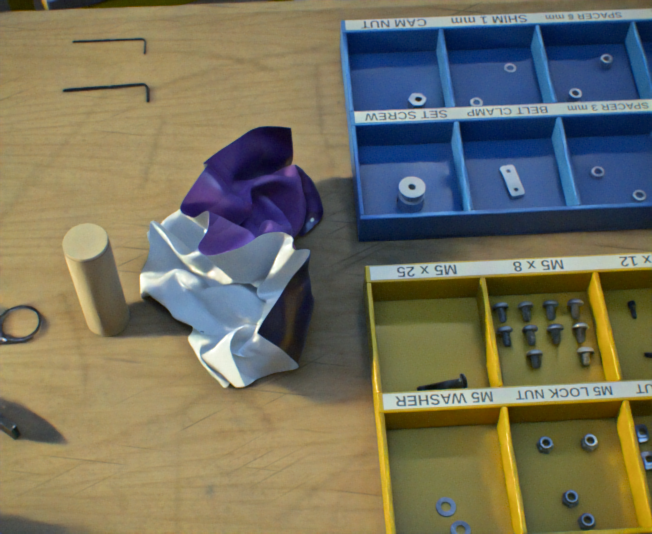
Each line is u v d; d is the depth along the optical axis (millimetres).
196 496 582
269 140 663
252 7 786
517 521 557
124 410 610
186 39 768
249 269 613
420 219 657
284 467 591
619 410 595
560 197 689
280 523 574
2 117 727
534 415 597
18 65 753
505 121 699
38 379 620
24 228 678
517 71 749
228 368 596
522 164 704
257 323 620
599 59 755
